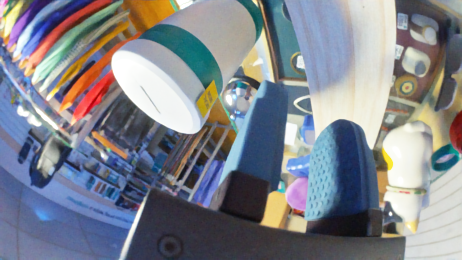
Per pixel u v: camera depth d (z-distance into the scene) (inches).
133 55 3.01
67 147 31.23
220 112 86.46
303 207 14.15
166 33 3.47
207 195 78.28
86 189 85.82
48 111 57.13
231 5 4.80
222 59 4.38
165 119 5.25
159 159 89.95
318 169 3.12
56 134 26.01
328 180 2.65
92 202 90.19
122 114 40.78
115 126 39.38
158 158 90.82
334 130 2.98
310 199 2.95
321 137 3.43
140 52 2.98
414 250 17.01
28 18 8.67
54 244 33.75
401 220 4.59
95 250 57.40
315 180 3.06
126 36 64.21
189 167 81.23
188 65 3.54
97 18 23.28
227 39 4.46
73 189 76.20
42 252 22.87
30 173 22.06
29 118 21.12
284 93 2.40
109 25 25.35
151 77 3.37
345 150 2.44
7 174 29.94
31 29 9.95
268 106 2.12
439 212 13.49
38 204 44.53
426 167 4.36
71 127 38.71
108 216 102.20
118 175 104.01
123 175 110.65
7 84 28.21
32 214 33.94
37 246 22.62
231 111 10.48
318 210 2.54
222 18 4.39
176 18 3.84
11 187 28.57
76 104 75.26
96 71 24.61
